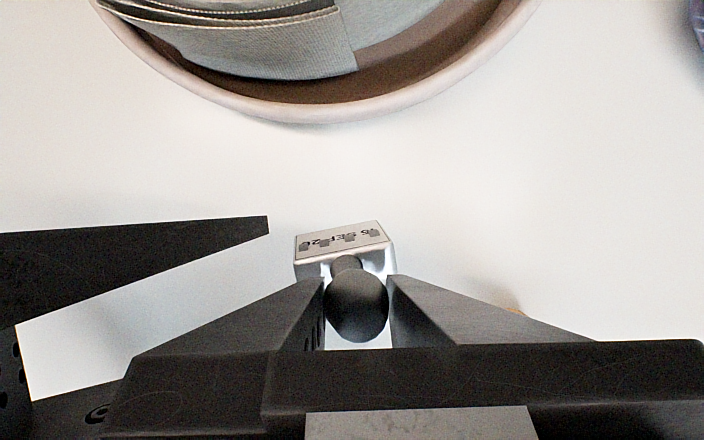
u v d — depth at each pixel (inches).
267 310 3.08
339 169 9.21
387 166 9.11
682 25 8.35
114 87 9.53
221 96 7.69
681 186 8.60
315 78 7.97
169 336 9.91
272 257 9.52
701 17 7.27
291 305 3.26
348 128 9.12
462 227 9.08
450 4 7.45
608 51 8.52
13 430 3.91
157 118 9.49
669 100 8.49
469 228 9.06
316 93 8.71
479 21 8.29
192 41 6.20
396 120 9.02
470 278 9.15
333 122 8.13
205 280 9.71
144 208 9.70
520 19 7.15
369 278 4.87
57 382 10.28
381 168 9.13
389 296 5.31
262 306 3.28
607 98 8.59
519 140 8.82
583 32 8.53
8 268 2.50
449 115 8.91
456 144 8.94
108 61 9.49
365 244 6.09
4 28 9.65
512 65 8.71
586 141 8.70
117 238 3.17
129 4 5.45
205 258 9.67
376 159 9.12
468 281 9.16
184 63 8.76
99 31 9.45
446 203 9.06
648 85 8.50
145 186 9.65
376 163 9.13
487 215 9.01
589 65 8.57
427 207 9.11
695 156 8.53
